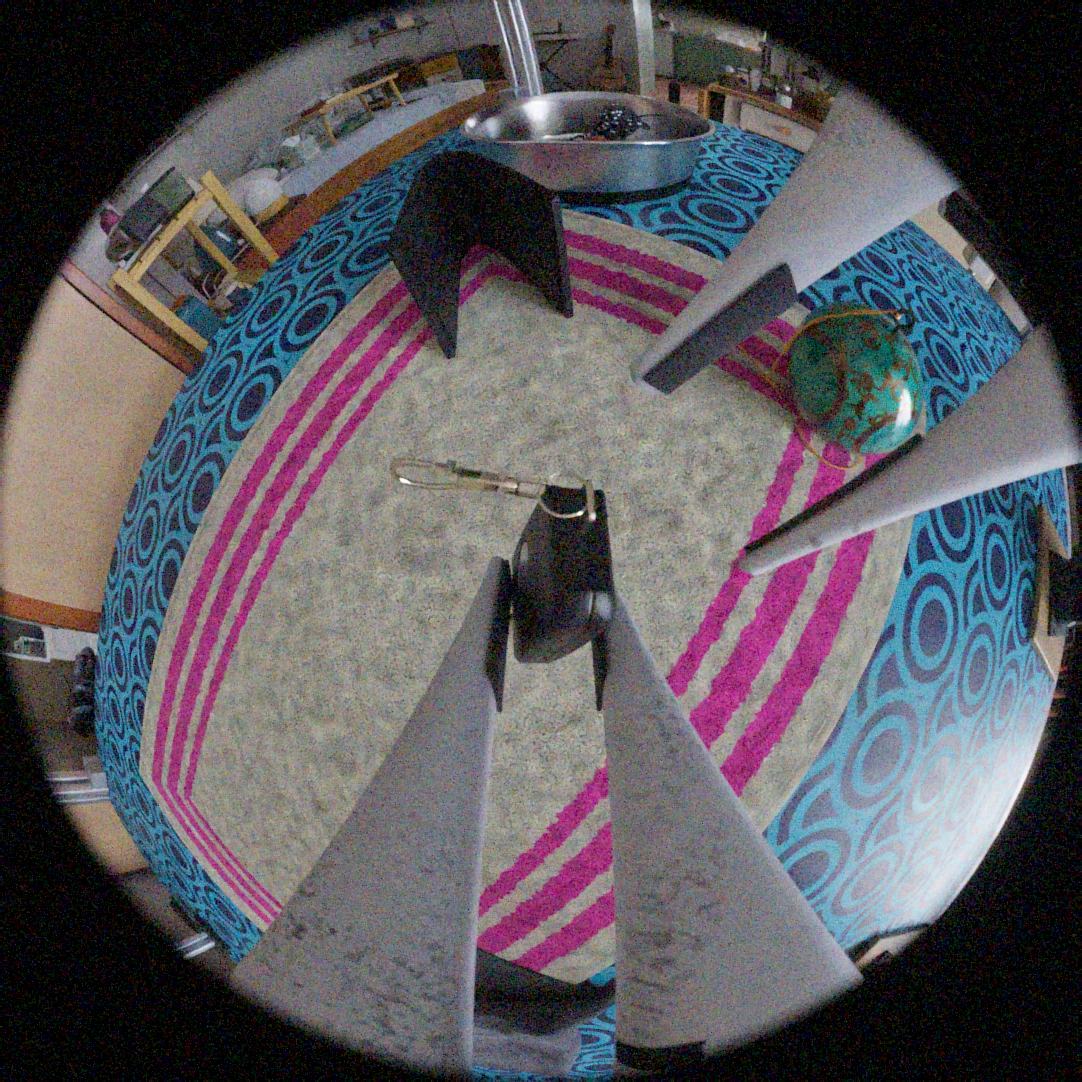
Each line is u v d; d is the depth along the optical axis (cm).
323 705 17.2
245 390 23.7
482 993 11.4
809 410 14.0
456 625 17.3
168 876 15.0
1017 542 12.6
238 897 14.3
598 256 21.0
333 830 15.6
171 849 16.0
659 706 5.8
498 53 135.6
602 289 20.3
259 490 20.6
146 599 21.5
